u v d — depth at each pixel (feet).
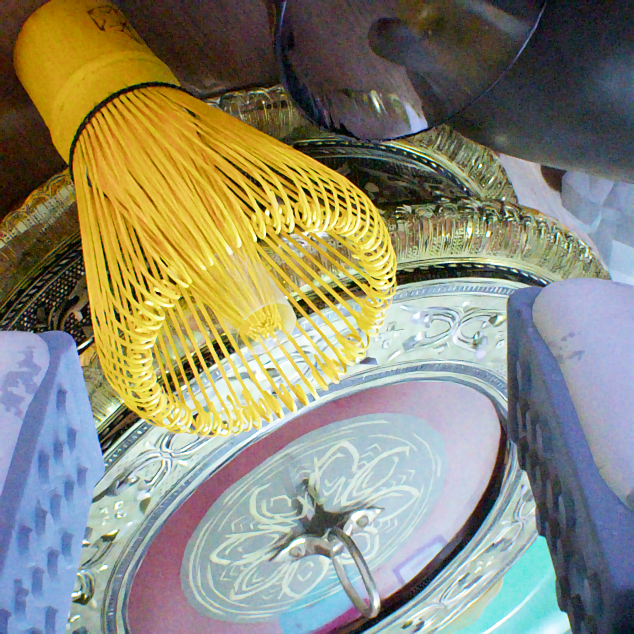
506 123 0.900
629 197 1.315
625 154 0.912
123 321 0.842
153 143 0.838
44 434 0.317
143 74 0.879
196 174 0.724
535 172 1.375
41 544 0.302
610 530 0.264
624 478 0.274
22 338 0.342
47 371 0.335
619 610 0.254
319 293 0.868
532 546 1.947
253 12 1.053
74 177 0.861
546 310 0.331
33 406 0.322
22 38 0.949
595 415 0.294
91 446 0.362
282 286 0.883
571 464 0.285
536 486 0.338
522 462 0.346
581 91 0.853
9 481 0.297
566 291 0.336
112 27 0.926
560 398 0.304
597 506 0.271
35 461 0.306
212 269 0.781
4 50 0.960
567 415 0.298
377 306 0.805
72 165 0.868
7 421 0.314
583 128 0.884
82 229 0.809
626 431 0.286
